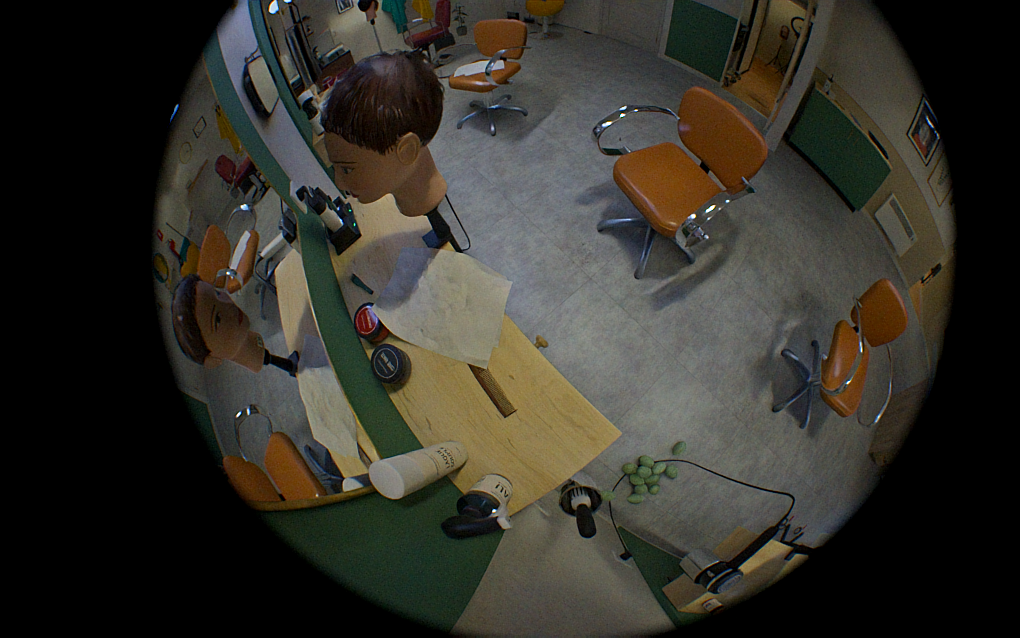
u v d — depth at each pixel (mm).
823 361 726
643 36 2885
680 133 1235
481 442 389
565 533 447
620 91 2367
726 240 1533
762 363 1137
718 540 585
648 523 757
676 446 948
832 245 1495
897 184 1021
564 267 1465
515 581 162
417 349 472
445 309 512
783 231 1565
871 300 594
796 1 1960
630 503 838
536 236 1560
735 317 1288
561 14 3495
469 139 2009
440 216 543
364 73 234
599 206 1659
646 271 1445
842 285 1308
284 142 548
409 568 85
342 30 2231
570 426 407
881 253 1419
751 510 654
